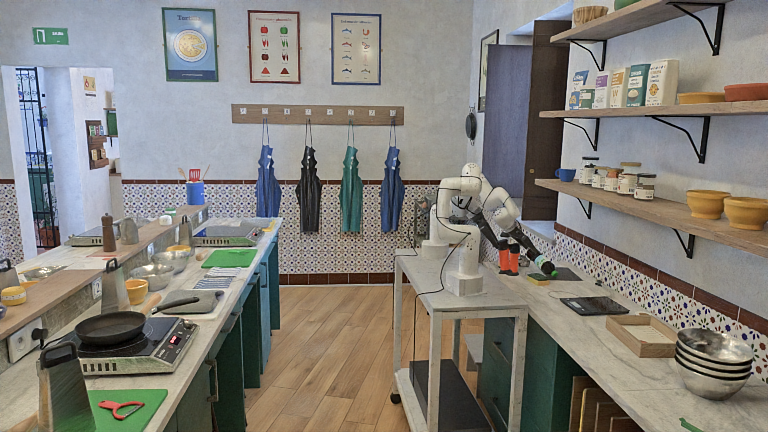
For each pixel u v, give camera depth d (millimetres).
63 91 5810
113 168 6871
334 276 4983
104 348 1468
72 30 4378
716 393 1325
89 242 2874
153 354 1446
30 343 1560
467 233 2008
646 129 2027
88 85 6205
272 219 3719
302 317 4194
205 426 1753
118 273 1849
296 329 3950
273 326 3935
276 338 3782
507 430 2247
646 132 2027
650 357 1593
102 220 2243
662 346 1586
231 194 4750
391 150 4742
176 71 4505
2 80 4404
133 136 4585
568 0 2712
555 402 1855
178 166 4668
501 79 3673
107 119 6715
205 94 4571
